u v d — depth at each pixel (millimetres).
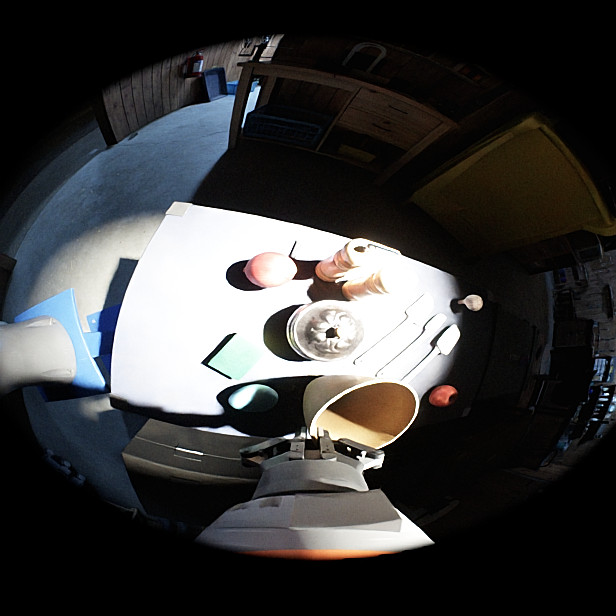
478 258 1294
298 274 386
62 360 229
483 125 629
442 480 374
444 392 386
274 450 160
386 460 441
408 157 953
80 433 436
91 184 713
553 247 1256
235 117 728
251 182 1062
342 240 426
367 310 413
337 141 1161
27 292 498
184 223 338
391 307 431
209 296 334
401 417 244
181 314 314
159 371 281
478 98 362
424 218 1425
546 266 1733
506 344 731
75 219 677
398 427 232
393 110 579
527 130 245
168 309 308
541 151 323
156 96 550
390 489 353
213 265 344
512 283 1769
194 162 974
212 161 1012
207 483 240
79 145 595
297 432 200
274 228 389
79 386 257
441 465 442
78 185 668
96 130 644
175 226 332
